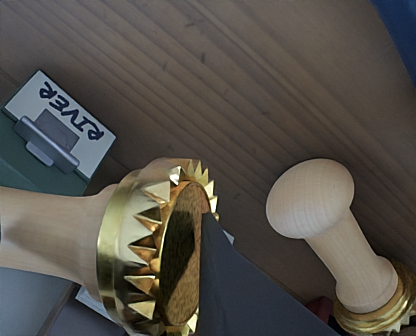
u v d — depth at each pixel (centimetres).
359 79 20.0
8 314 35.4
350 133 22.1
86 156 24.3
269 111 22.5
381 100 20.4
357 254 23.0
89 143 24.7
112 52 22.5
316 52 19.7
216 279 9.2
